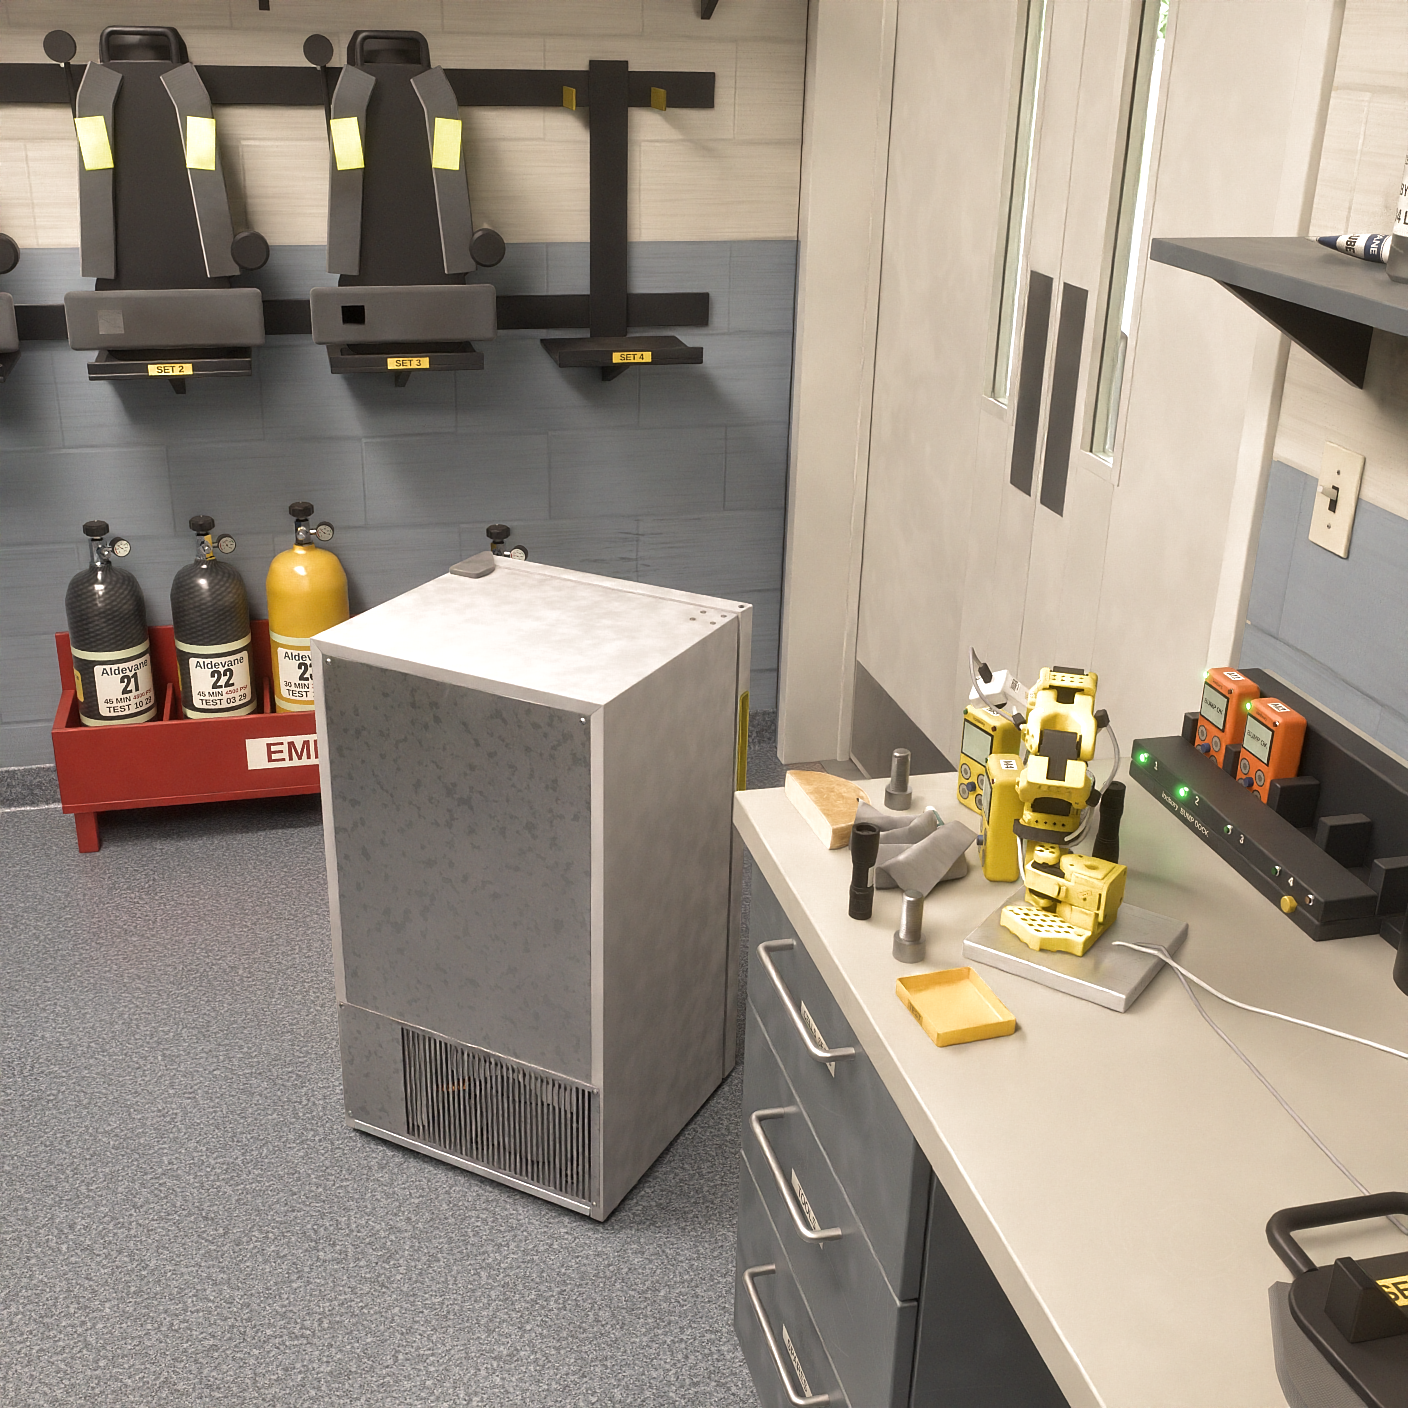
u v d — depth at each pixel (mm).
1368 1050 1418
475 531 3702
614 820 2231
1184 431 2411
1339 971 1534
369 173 3147
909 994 1454
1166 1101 1345
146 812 3693
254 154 3291
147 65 2985
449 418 3590
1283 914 1629
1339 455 1799
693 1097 2691
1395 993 1501
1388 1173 1267
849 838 1735
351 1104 2637
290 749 3522
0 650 3553
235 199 3315
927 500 3407
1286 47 2102
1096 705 2745
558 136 3416
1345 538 1800
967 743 1801
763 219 3584
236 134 3269
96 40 3146
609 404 3663
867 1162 1542
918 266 3360
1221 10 2237
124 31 2953
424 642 2326
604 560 3803
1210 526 2362
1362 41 1719
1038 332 2848
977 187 3051
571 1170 2509
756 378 3720
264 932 3234
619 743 2198
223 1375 2197
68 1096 2742
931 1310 1494
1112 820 1677
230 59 3214
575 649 2314
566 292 3545
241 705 3519
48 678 3602
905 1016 1450
